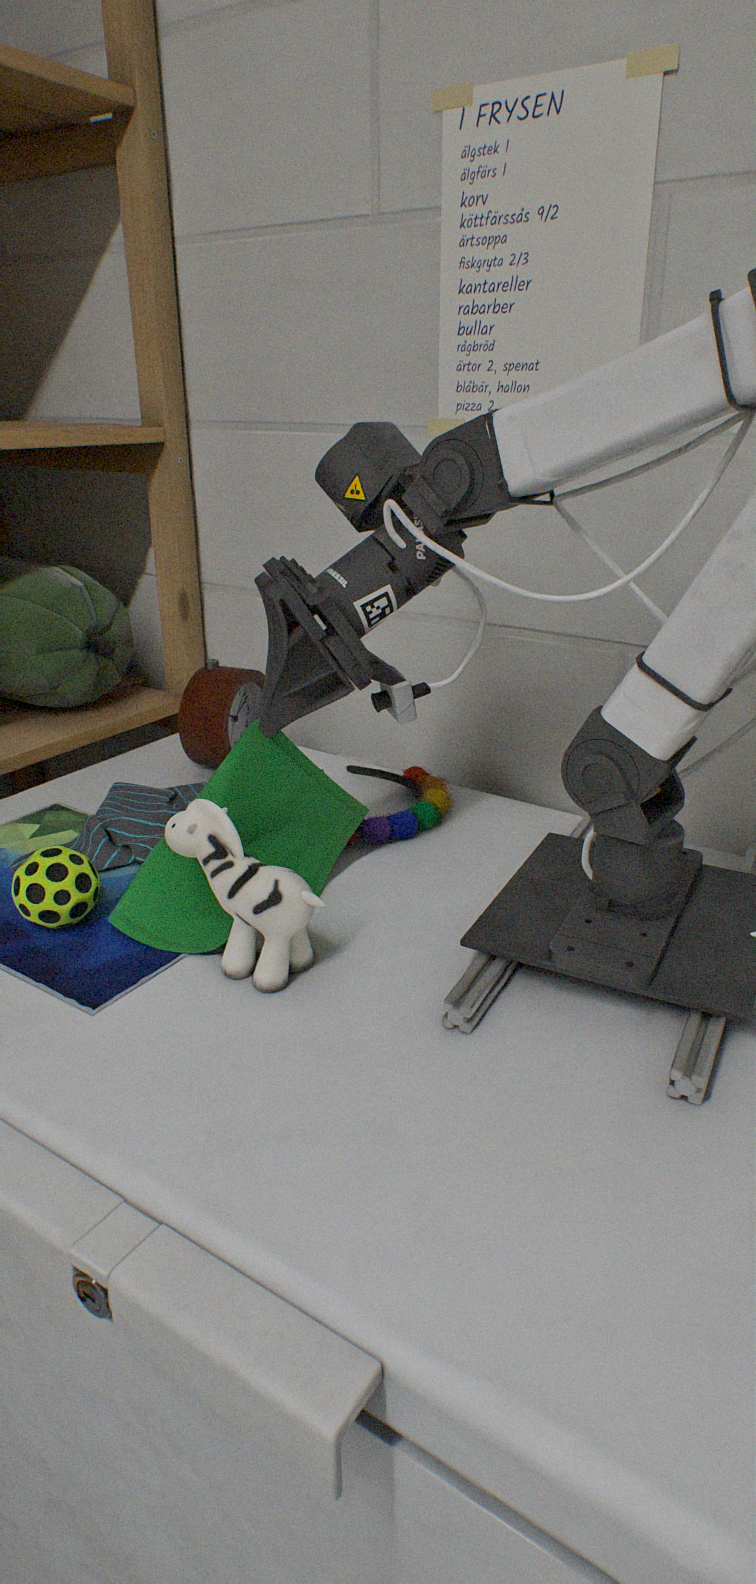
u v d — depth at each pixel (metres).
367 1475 0.445
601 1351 0.401
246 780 0.726
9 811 0.916
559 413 0.586
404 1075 0.563
